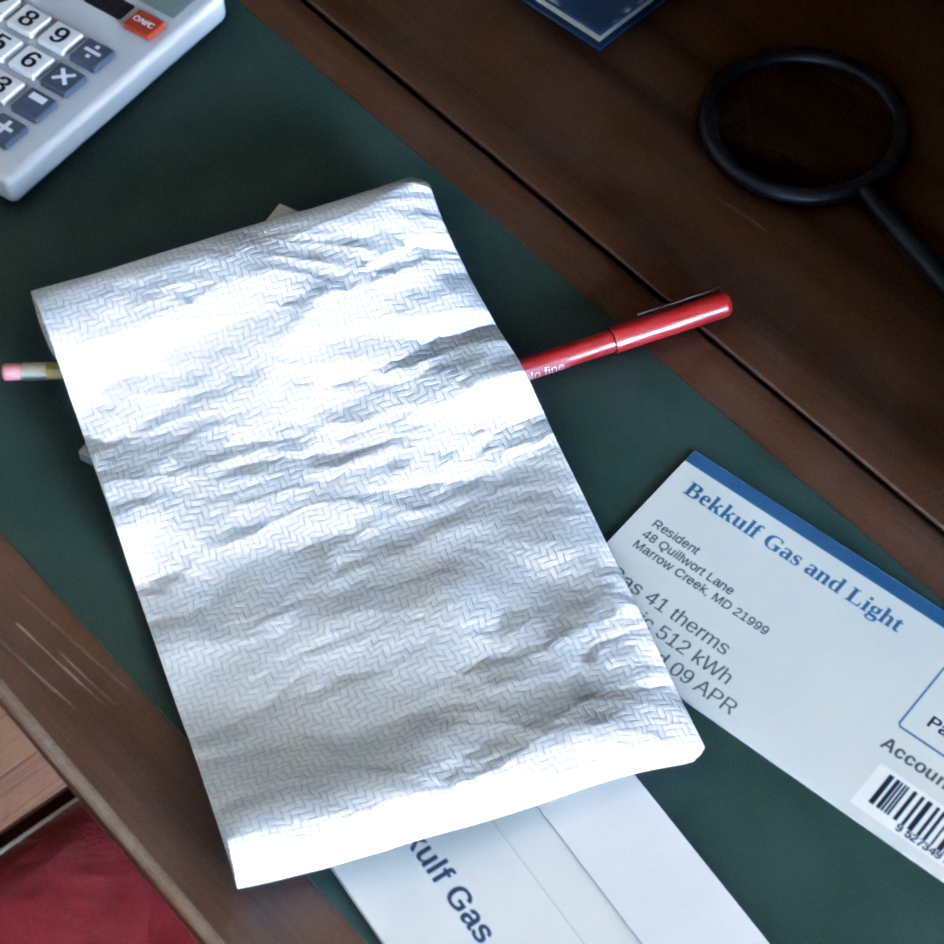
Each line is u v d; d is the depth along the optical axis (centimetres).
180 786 75.7
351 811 72.3
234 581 80.2
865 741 76.4
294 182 92.4
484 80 96.0
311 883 73.5
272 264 85.6
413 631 78.1
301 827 71.8
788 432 84.5
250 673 77.6
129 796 75.5
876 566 80.8
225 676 77.6
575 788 73.9
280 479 82.3
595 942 71.7
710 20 98.2
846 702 77.3
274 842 71.5
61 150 92.3
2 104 92.9
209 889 73.4
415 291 86.2
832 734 76.5
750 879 73.4
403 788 73.0
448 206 91.6
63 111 92.7
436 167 92.9
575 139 93.9
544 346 87.1
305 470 82.6
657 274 89.3
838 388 85.8
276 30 98.0
